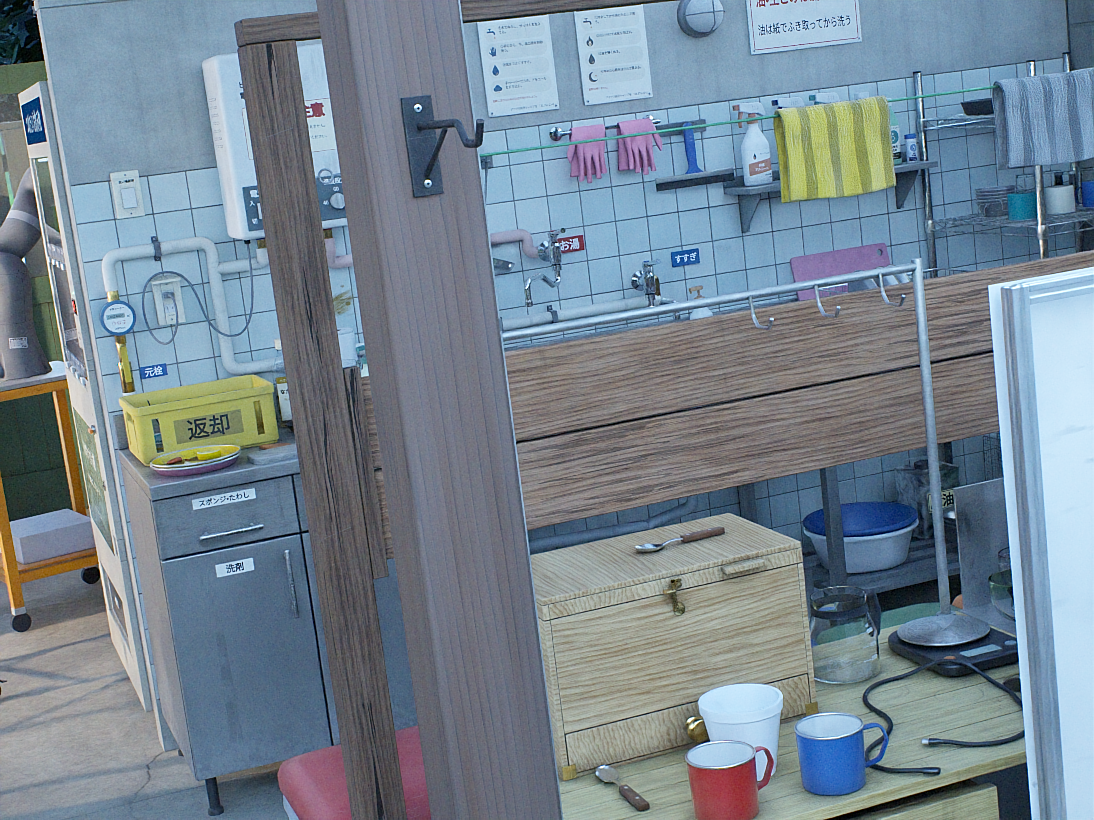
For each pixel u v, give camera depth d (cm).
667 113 508.8
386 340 180.8
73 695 540.0
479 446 184.0
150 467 433.7
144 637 476.4
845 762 214.7
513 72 489.9
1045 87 284.7
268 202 241.6
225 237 468.6
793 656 240.5
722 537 245.6
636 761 234.3
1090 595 181.4
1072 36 550.9
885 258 537.0
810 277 528.3
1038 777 180.1
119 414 463.9
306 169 242.4
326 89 451.2
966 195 547.0
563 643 228.2
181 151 461.9
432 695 188.9
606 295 509.0
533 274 500.4
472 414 183.3
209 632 420.6
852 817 217.9
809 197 272.2
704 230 517.3
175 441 436.5
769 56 517.8
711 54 511.2
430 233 179.3
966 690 245.6
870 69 530.0
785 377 274.9
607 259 507.7
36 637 610.0
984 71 543.7
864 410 280.6
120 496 470.1
